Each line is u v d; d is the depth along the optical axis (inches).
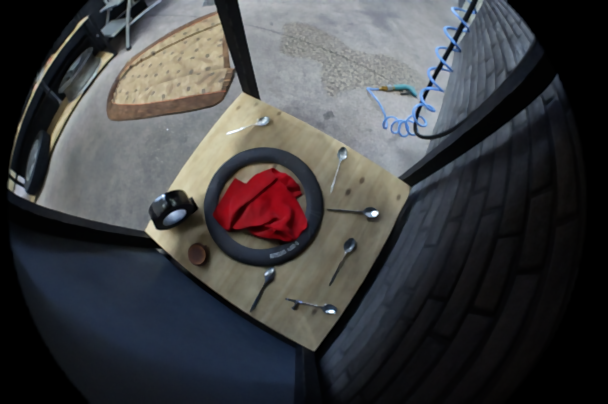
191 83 35.99
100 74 40.44
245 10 42.29
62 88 30.60
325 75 37.03
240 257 24.49
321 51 38.39
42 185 33.86
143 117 35.49
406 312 14.95
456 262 12.59
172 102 35.75
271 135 27.83
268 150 26.88
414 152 34.07
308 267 24.76
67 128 37.09
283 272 24.66
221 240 24.82
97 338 6.97
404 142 34.41
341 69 37.38
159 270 22.28
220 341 17.13
